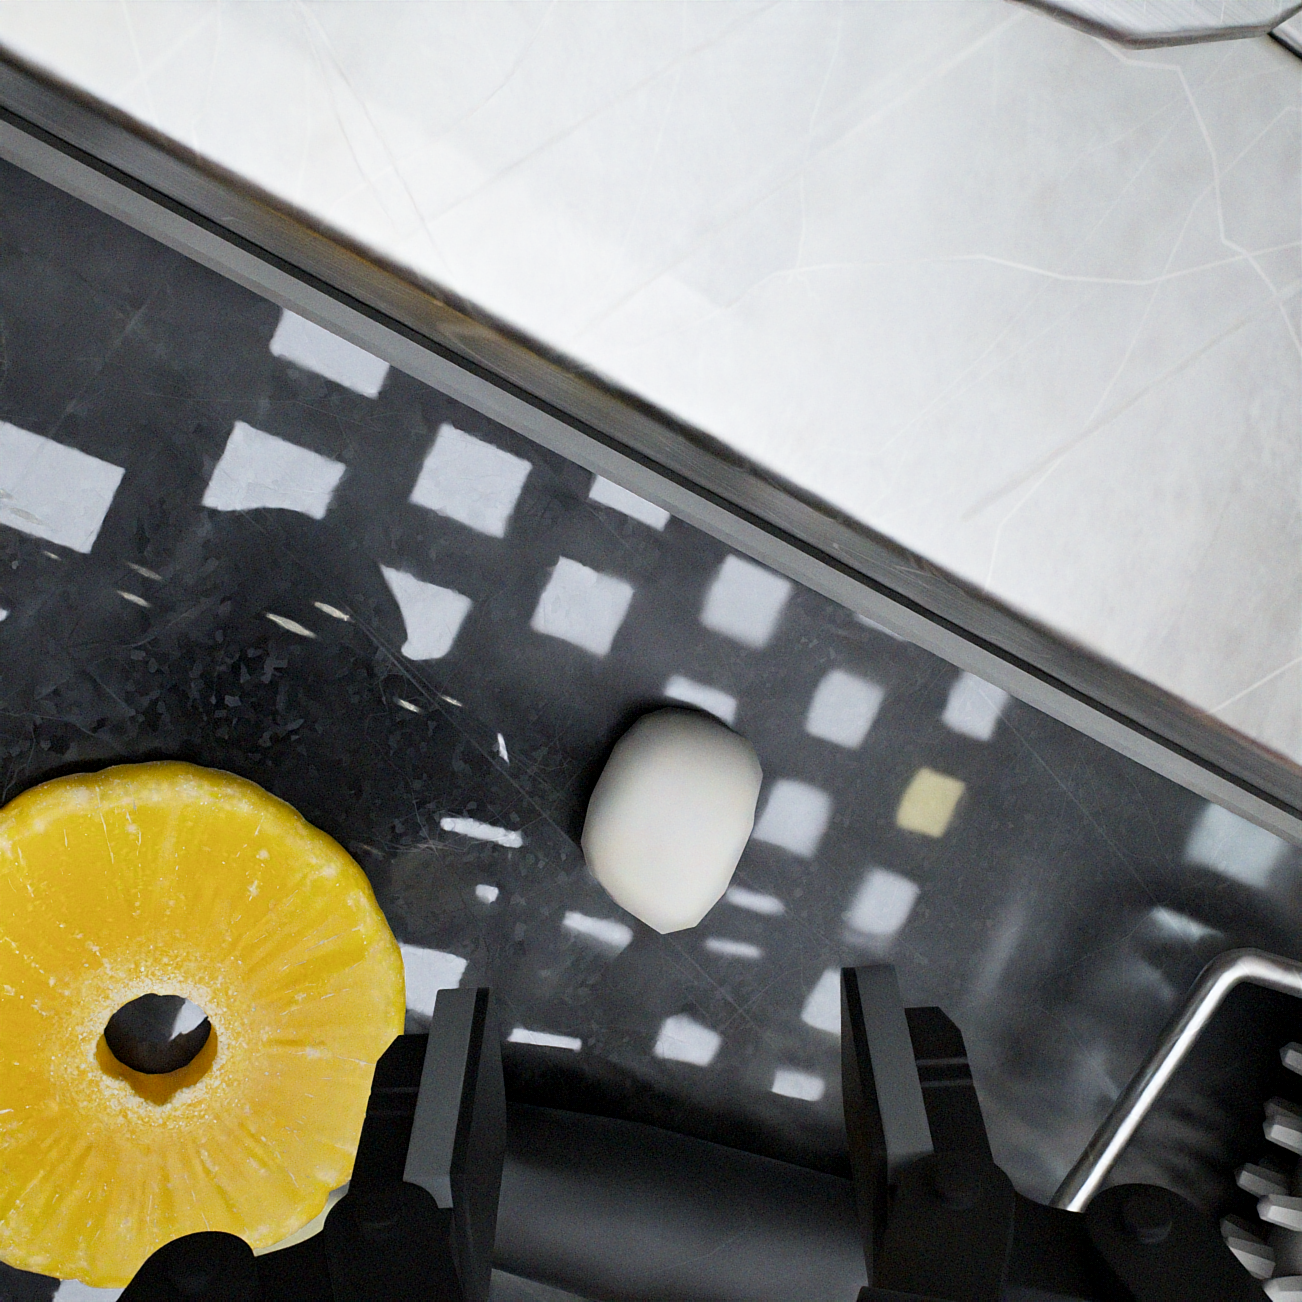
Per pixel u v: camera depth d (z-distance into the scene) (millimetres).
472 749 281
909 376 149
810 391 147
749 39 139
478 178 136
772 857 299
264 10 129
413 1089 215
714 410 145
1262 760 174
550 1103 298
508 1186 273
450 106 134
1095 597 158
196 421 259
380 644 274
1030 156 148
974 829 308
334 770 276
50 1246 270
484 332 144
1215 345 156
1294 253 156
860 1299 166
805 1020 307
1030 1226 188
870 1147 195
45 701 262
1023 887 313
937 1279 175
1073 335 152
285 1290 186
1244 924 328
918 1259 178
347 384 264
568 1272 278
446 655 277
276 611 268
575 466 276
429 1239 184
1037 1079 323
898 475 150
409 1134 207
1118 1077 327
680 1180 282
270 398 261
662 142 139
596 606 282
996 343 150
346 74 132
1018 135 147
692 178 140
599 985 295
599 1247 276
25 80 132
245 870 266
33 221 248
